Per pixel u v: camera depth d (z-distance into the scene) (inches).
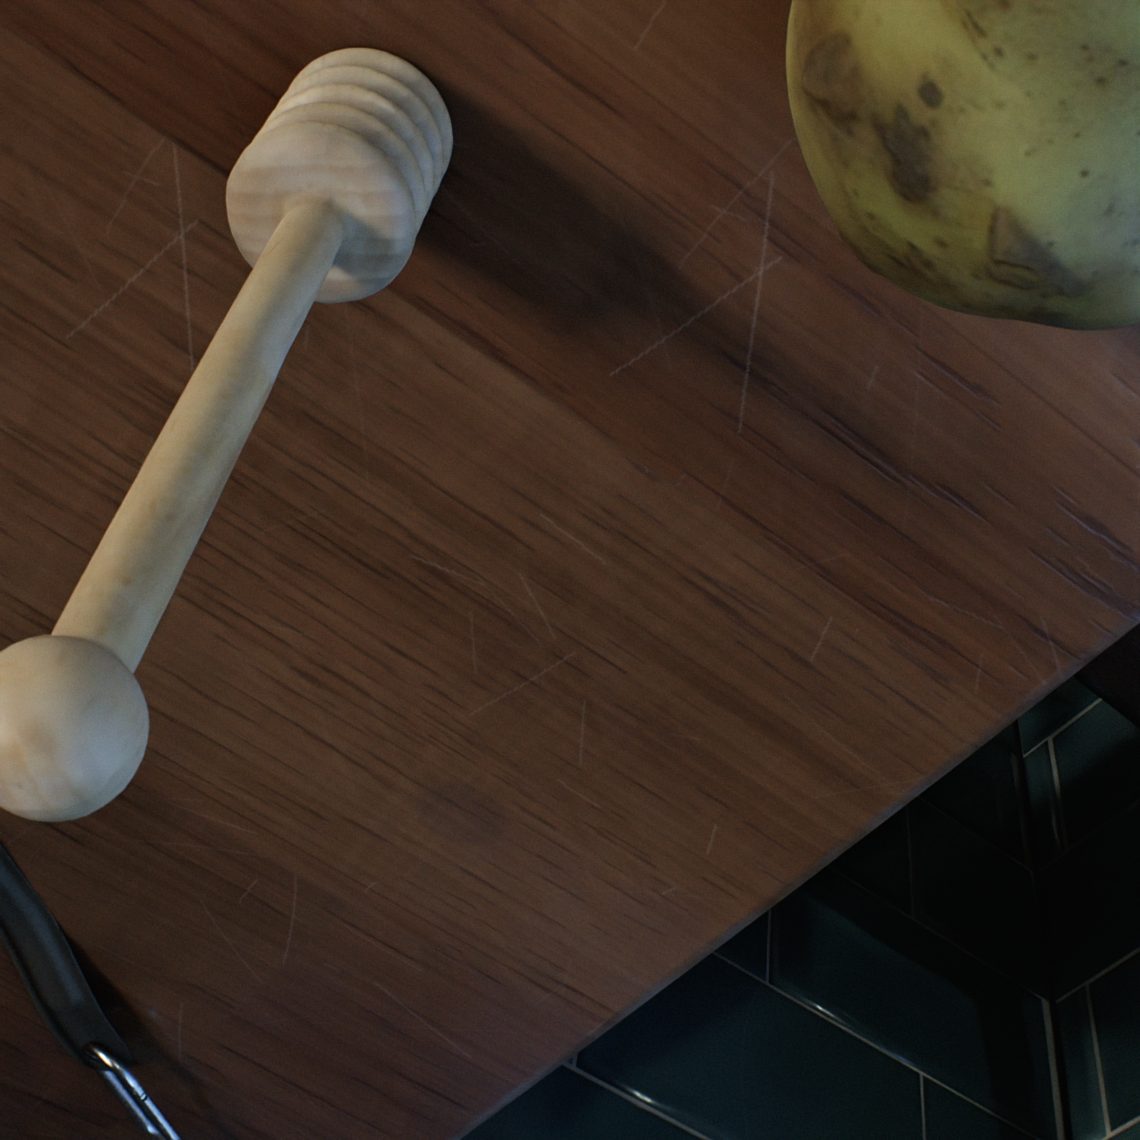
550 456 8.61
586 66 7.36
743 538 8.77
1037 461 8.30
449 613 9.29
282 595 9.35
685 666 9.33
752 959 31.26
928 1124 31.39
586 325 8.13
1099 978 35.83
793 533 8.72
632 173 7.64
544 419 8.48
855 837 10.01
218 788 10.33
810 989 31.73
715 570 8.92
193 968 11.43
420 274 8.07
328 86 7.00
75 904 11.18
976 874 38.09
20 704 4.11
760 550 8.81
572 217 7.80
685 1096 27.87
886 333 7.97
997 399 8.12
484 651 9.43
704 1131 27.70
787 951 32.04
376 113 7.00
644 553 8.90
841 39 5.46
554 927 10.74
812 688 9.32
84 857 10.87
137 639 4.59
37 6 7.45
